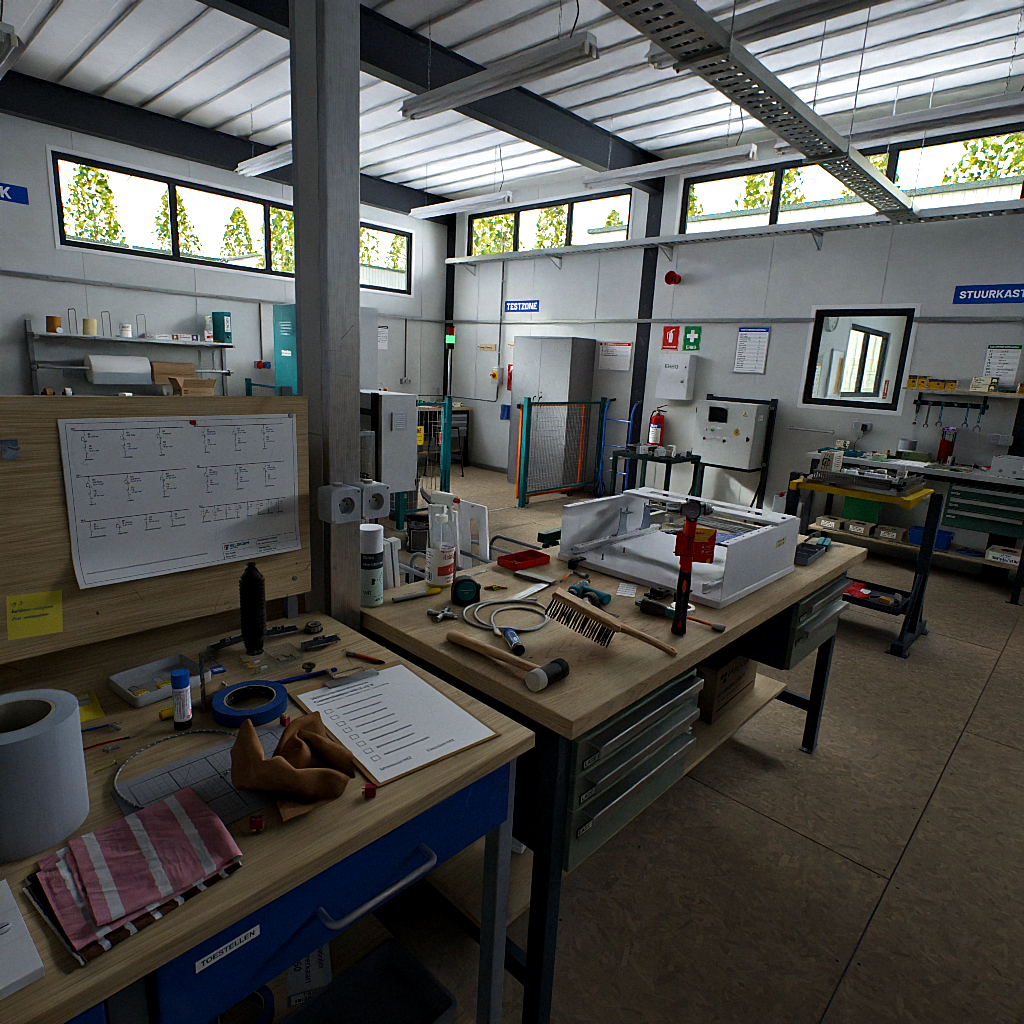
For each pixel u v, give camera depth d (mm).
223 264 6905
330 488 1380
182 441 1198
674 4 2268
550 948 1333
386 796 883
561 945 1668
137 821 796
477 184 7885
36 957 614
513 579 1860
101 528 1127
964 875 1985
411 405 3947
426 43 4407
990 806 2320
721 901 1836
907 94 4801
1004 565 4675
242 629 1252
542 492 7026
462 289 8876
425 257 8752
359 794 884
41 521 1062
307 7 1254
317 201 1315
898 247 5294
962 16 3755
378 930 1431
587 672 1318
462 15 4045
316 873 775
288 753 881
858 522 5502
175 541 1223
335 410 1399
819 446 5917
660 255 6768
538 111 5291
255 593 1240
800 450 6038
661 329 6869
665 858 1986
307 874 766
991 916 1836
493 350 8592
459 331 9024
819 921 1786
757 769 2463
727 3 3810
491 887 1103
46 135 5622
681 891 1863
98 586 1143
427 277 8839
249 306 7169
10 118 5431
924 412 5316
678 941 1699
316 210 1322
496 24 4190
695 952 1669
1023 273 4772
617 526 2308
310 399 1434
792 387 6016
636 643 1471
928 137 5072
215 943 697
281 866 753
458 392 9199
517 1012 1490
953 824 2214
